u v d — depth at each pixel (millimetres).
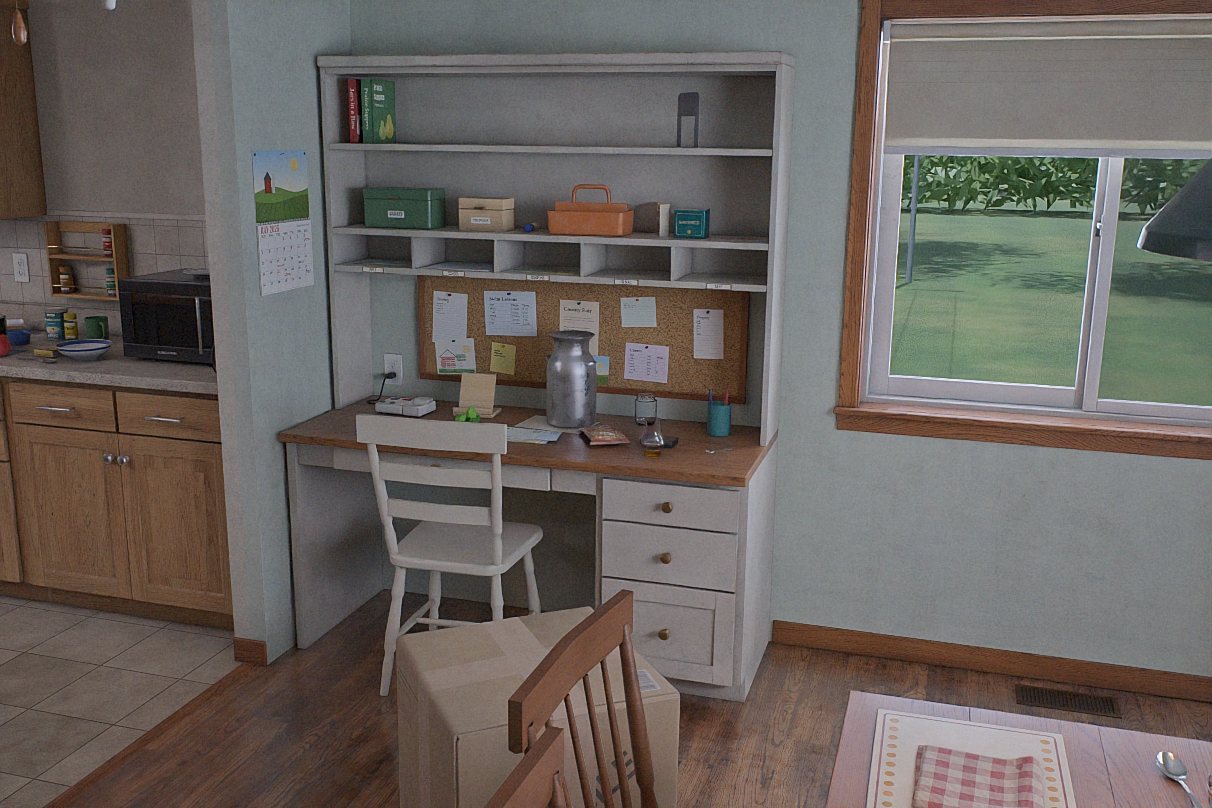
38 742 3248
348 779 3079
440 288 4020
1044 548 3610
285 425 3727
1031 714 3467
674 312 3787
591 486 3428
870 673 3722
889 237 3674
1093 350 3534
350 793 3014
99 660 3755
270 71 3496
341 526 4023
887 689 3615
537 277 3650
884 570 3778
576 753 1840
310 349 3836
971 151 3440
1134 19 3300
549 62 3467
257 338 3539
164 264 4342
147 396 3764
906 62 3450
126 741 3258
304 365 3808
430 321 4059
